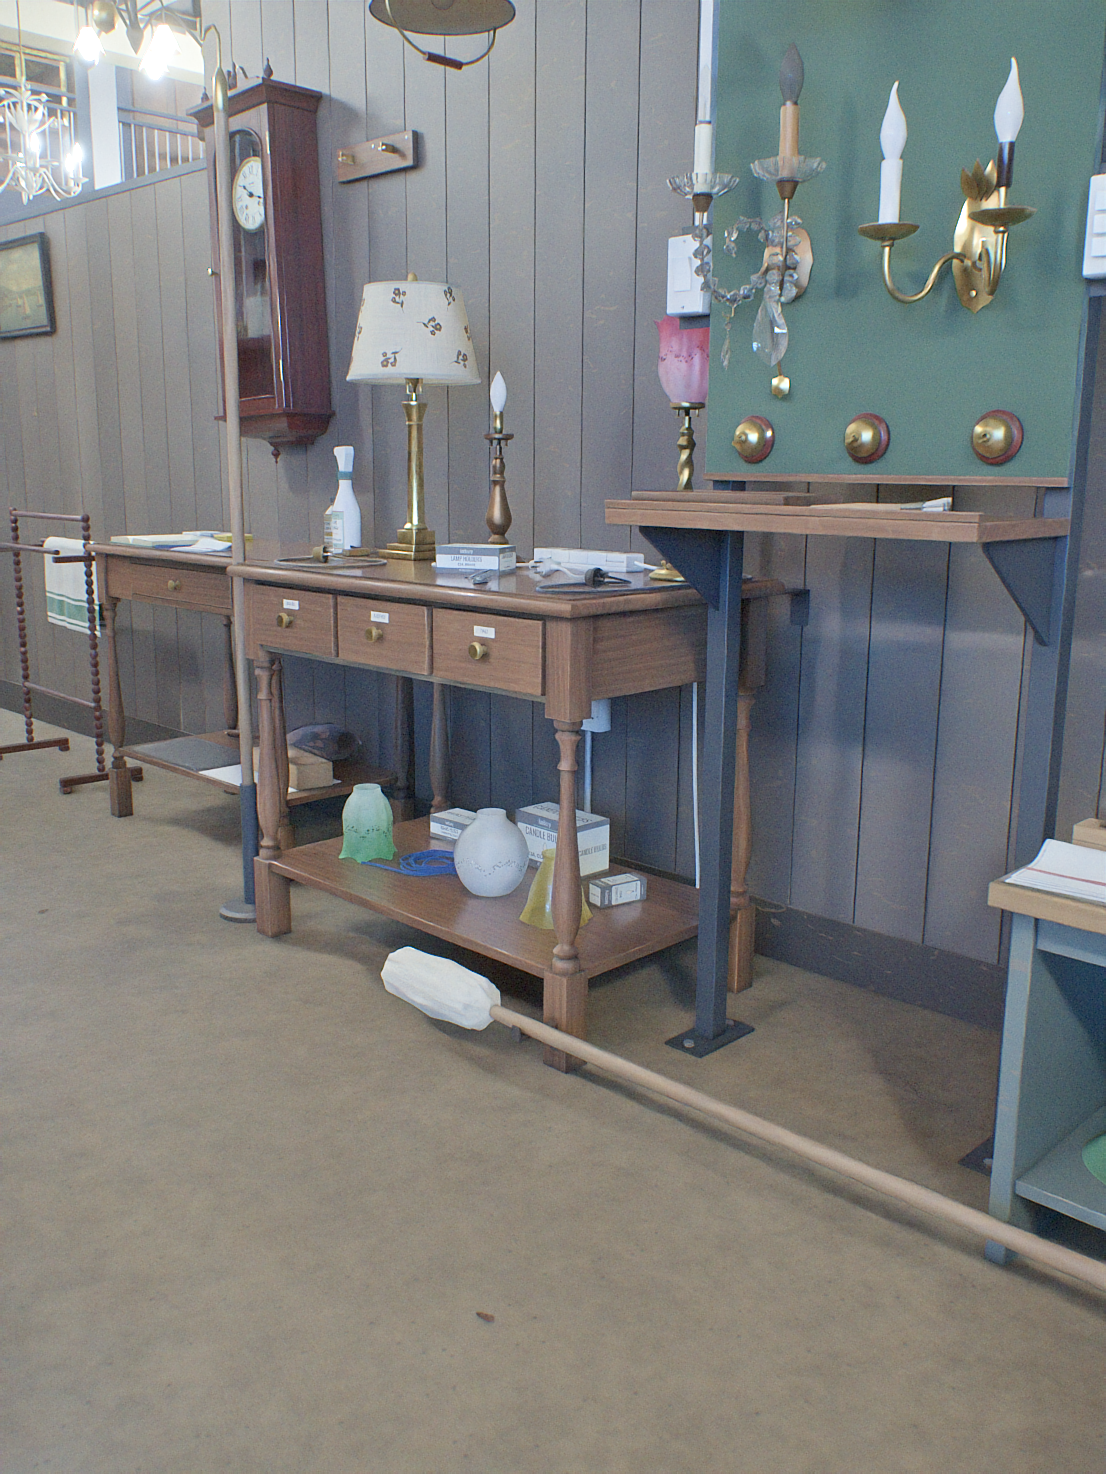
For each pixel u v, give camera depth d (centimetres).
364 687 354.5
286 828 312.0
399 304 260.6
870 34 179.9
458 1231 172.6
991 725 227.3
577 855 212.5
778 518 173.0
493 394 259.0
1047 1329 153.9
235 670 399.8
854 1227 174.2
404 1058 222.4
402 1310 156.4
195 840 348.5
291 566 256.3
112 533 443.3
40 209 447.0
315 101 332.6
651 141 261.5
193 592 325.1
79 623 419.6
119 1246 168.7
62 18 611.7
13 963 262.8
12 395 483.2
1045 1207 172.9
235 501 274.3
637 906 248.3
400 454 330.2
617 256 271.7
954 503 226.5
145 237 402.0
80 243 431.3
